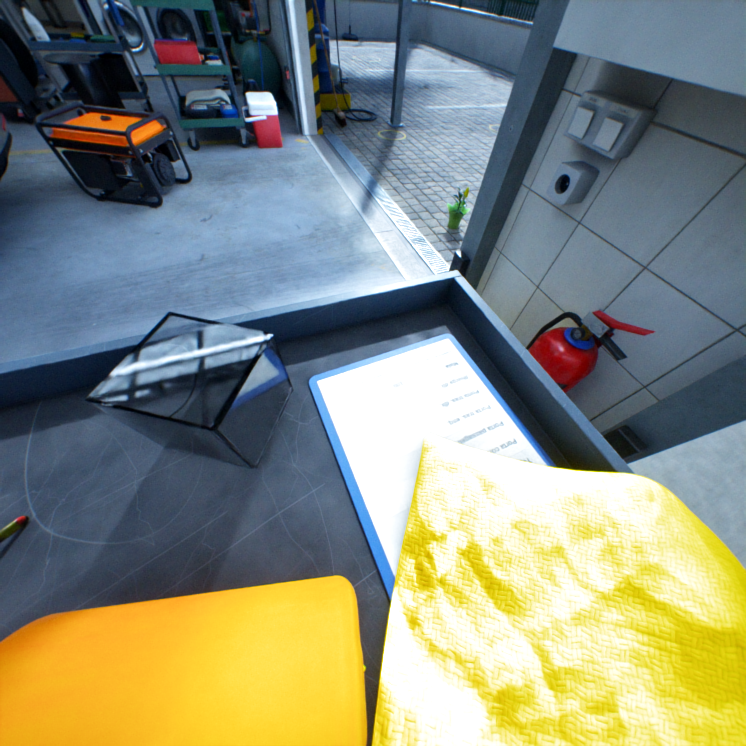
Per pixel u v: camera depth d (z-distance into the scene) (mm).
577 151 671
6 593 166
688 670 144
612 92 581
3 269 1572
